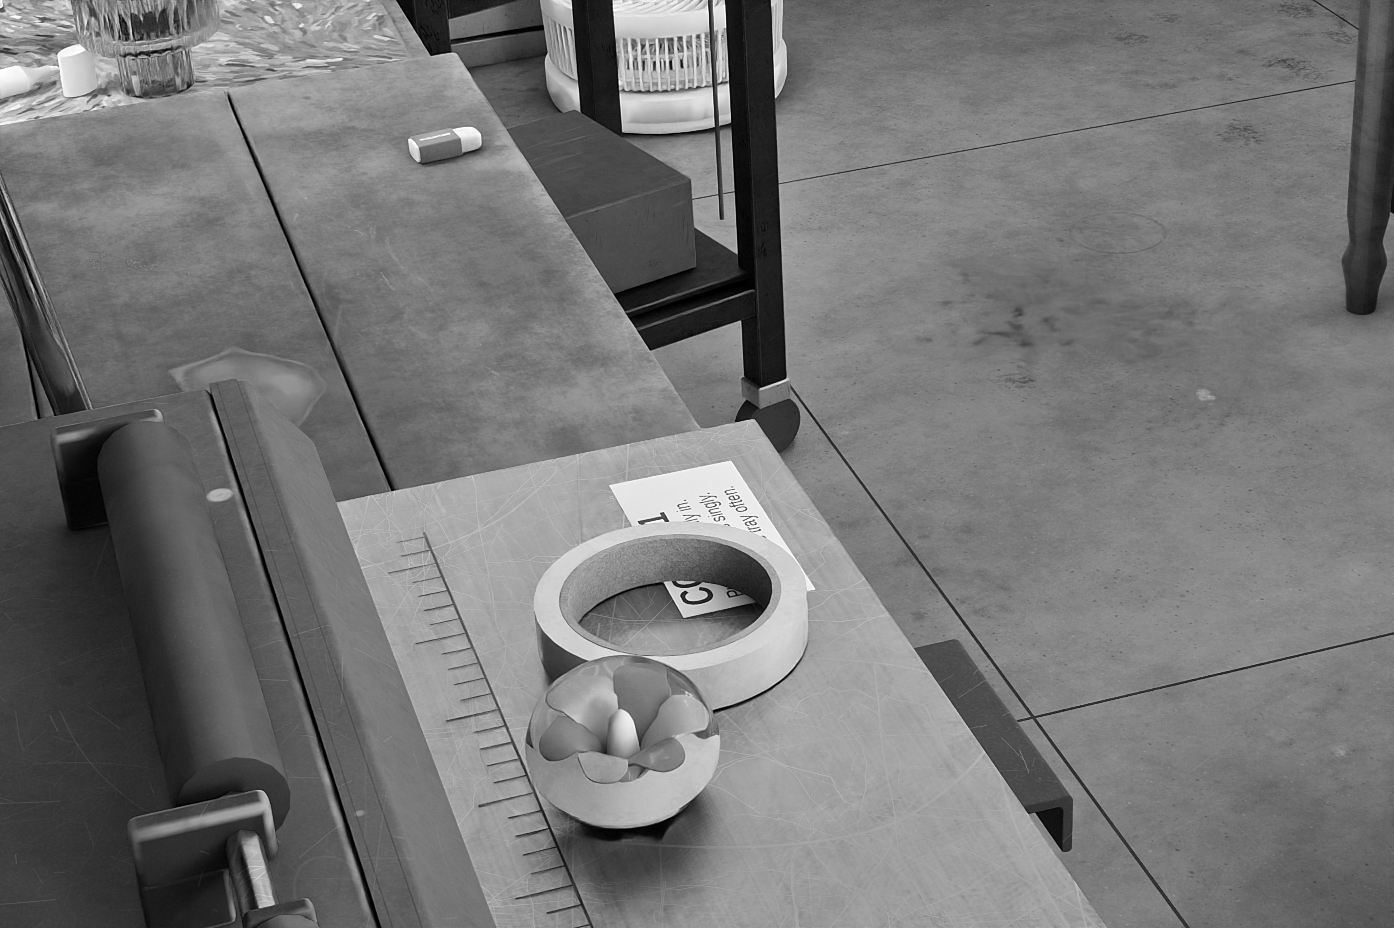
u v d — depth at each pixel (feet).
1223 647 8.036
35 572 2.861
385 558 3.232
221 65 5.850
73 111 5.661
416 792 2.563
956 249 10.539
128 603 2.620
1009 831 2.706
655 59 11.611
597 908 2.636
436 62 5.452
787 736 2.869
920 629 8.211
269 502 2.964
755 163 8.591
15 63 5.929
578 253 4.622
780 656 2.943
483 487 3.368
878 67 12.259
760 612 3.083
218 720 2.365
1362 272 9.750
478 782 2.827
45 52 5.980
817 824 2.733
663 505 3.303
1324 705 7.751
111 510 2.757
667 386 4.180
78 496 2.911
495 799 2.800
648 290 8.751
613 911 2.630
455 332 4.384
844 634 3.034
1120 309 10.010
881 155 11.382
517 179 4.913
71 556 2.886
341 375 4.276
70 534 2.927
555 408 4.138
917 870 2.660
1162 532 8.623
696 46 11.679
